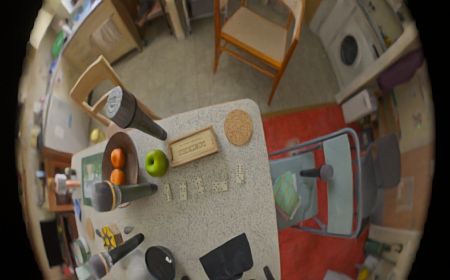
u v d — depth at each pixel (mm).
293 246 1012
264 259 358
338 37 1053
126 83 1278
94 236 340
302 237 1024
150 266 298
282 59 825
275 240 369
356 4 527
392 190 580
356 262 877
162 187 395
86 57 853
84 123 1050
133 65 1319
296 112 1224
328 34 1197
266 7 1487
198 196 393
